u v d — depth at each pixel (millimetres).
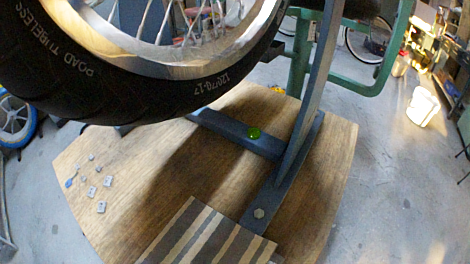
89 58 112
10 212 539
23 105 994
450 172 820
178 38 2273
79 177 318
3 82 54
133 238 249
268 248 241
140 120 188
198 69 236
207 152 378
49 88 86
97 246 225
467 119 940
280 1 331
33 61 64
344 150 379
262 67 1715
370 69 1876
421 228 613
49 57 75
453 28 1387
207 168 352
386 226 677
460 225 507
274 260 235
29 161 889
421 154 973
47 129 1154
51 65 79
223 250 245
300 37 733
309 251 241
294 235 262
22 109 897
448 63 1593
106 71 129
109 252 223
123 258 221
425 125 1199
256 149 365
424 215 660
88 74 111
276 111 467
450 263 369
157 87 186
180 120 444
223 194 315
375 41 2125
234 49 296
